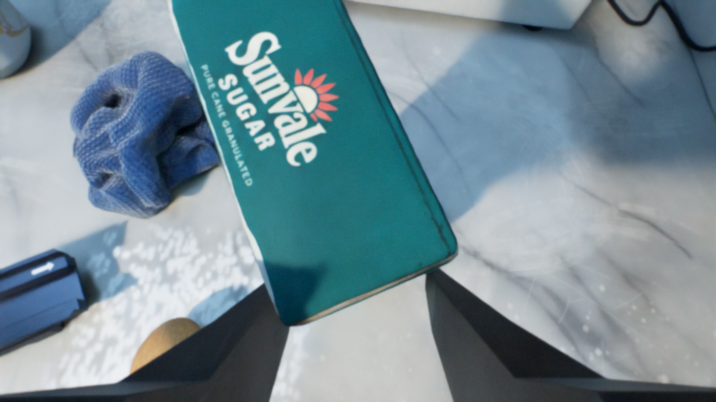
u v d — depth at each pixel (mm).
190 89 271
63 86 331
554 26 366
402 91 350
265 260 77
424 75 358
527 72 367
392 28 379
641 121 351
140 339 257
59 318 233
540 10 352
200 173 307
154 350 216
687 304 288
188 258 279
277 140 80
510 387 71
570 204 315
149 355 215
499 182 319
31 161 302
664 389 51
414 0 358
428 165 321
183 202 296
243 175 80
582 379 66
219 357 76
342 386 253
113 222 287
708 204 322
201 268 278
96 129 278
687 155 340
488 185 317
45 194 293
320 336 264
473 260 291
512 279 287
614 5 396
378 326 269
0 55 307
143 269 274
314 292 74
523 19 362
